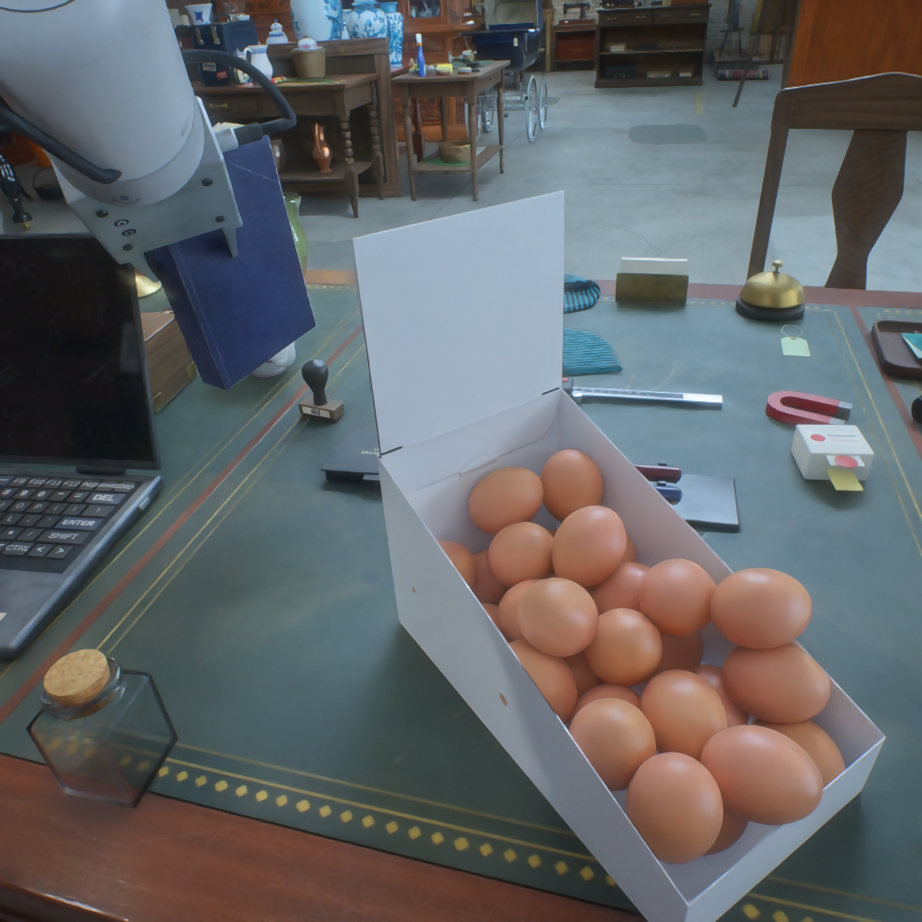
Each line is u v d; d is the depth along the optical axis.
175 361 0.869
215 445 0.772
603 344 0.912
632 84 9.253
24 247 0.649
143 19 0.253
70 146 0.299
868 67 6.455
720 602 0.394
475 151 4.538
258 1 6.376
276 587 0.579
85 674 0.397
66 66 0.246
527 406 0.508
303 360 0.940
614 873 0.370
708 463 0.690
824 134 5.975
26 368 0.686
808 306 0.995
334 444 0.759
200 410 0.841
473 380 0.471
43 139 0.283
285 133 4.908
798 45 6.507
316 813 0.416
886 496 0.631
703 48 8.849
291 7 4.554
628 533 0.511
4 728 0.478
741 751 0.341
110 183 0.320
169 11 11.745
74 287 0.652
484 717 0.454
